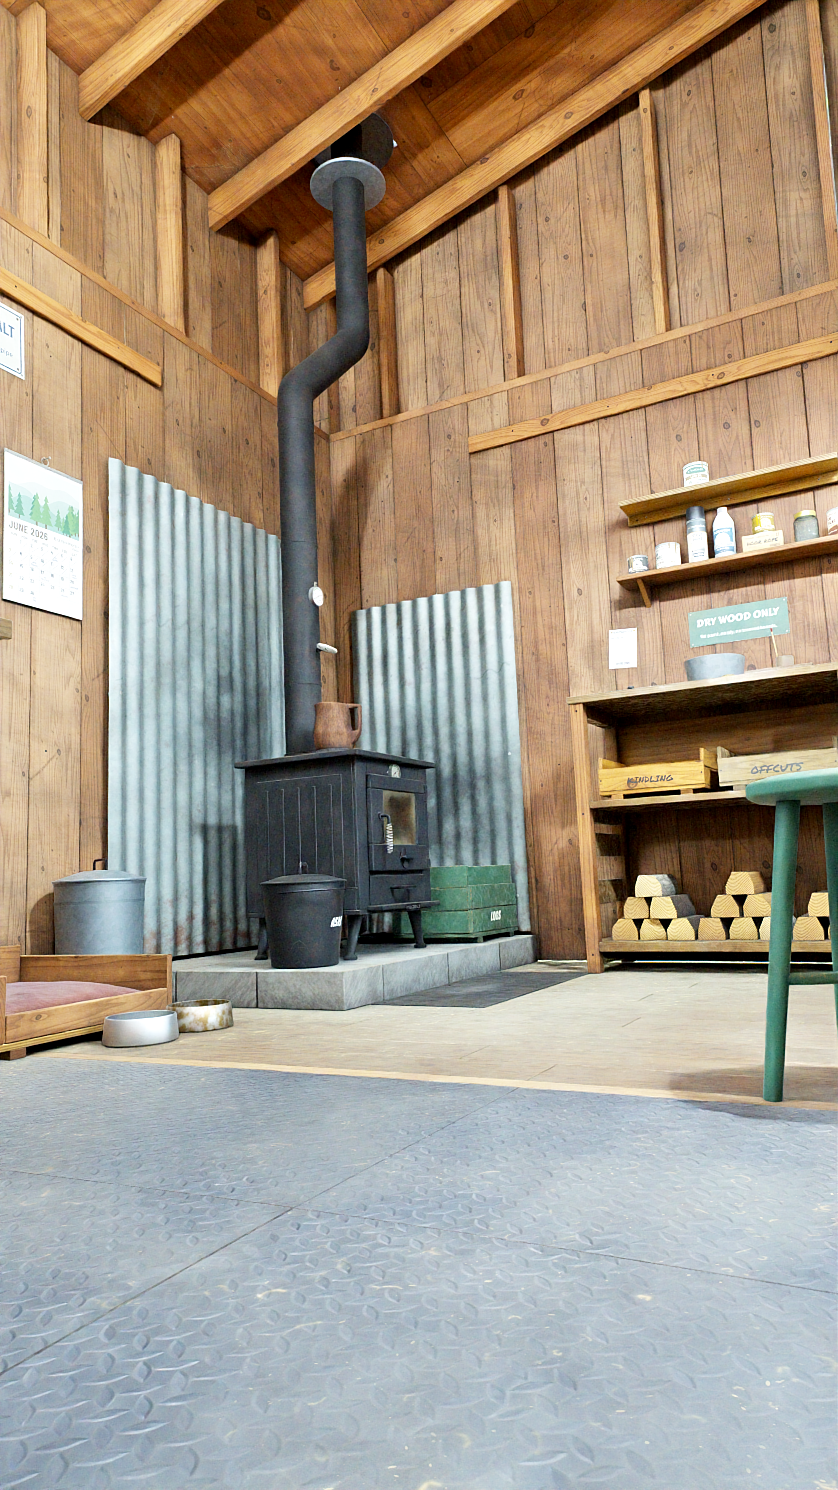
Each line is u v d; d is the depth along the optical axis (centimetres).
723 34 384.2
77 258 329.4
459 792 388.3
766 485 345.6
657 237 378.0
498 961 335.9
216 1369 68.0
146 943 305.8
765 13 377.2
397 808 332.9
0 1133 138.3
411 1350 69.3
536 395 395.5
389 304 440.2
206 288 389.9
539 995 264.8
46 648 287.6
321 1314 75.6
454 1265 83.8
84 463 309.0
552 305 406.8
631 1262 83.0
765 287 365.4
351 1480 55.1
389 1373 66.3
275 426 405.8
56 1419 63.0
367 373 448.5
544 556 386.1
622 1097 142.4
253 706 365.1
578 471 383.0
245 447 385.6
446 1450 57.4
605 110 393.1
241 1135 130.1
